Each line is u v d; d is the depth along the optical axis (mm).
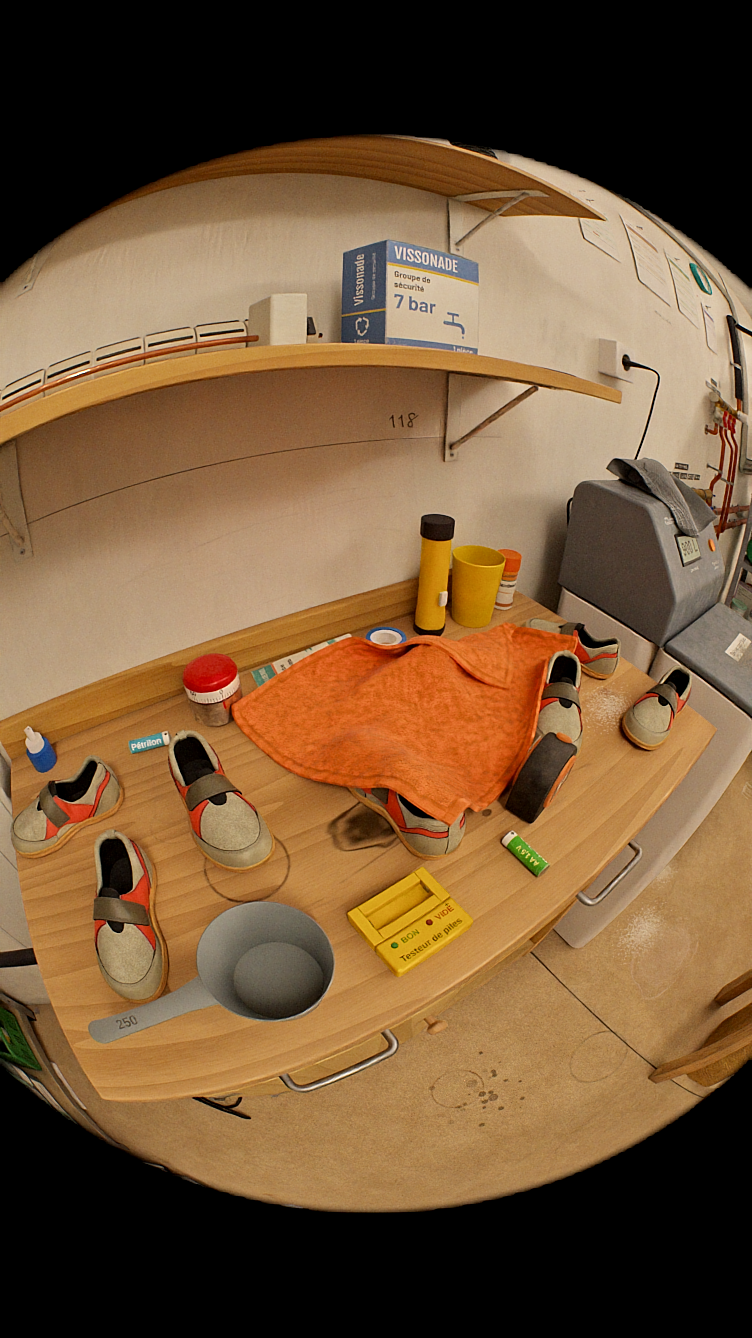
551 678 554
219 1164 390
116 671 487
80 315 237
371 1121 624
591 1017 818
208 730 489
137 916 277
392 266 276
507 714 508
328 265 340
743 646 600
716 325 755
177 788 404
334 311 385
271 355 227
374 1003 269
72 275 186
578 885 342
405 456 550
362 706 511
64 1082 452
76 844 354
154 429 370
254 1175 377
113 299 248
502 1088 684
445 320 340
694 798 605
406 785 364
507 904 334
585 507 643
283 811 410
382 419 502
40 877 315
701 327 718
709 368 844
